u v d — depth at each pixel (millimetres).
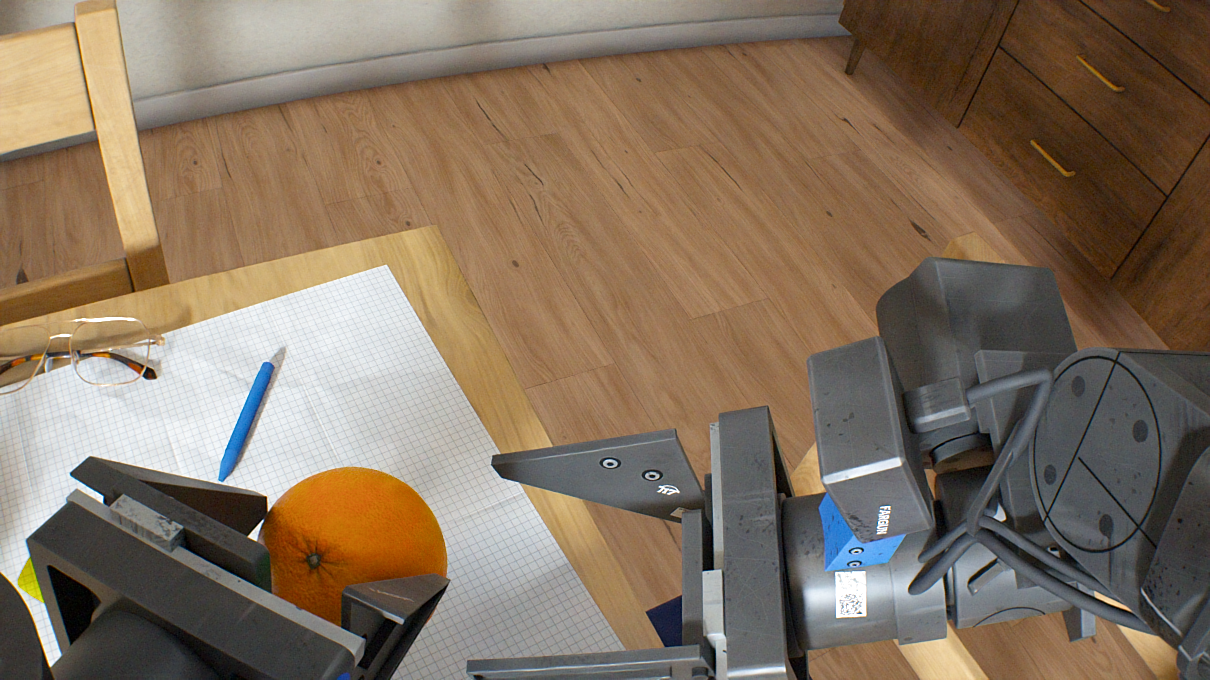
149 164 1765
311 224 1724
